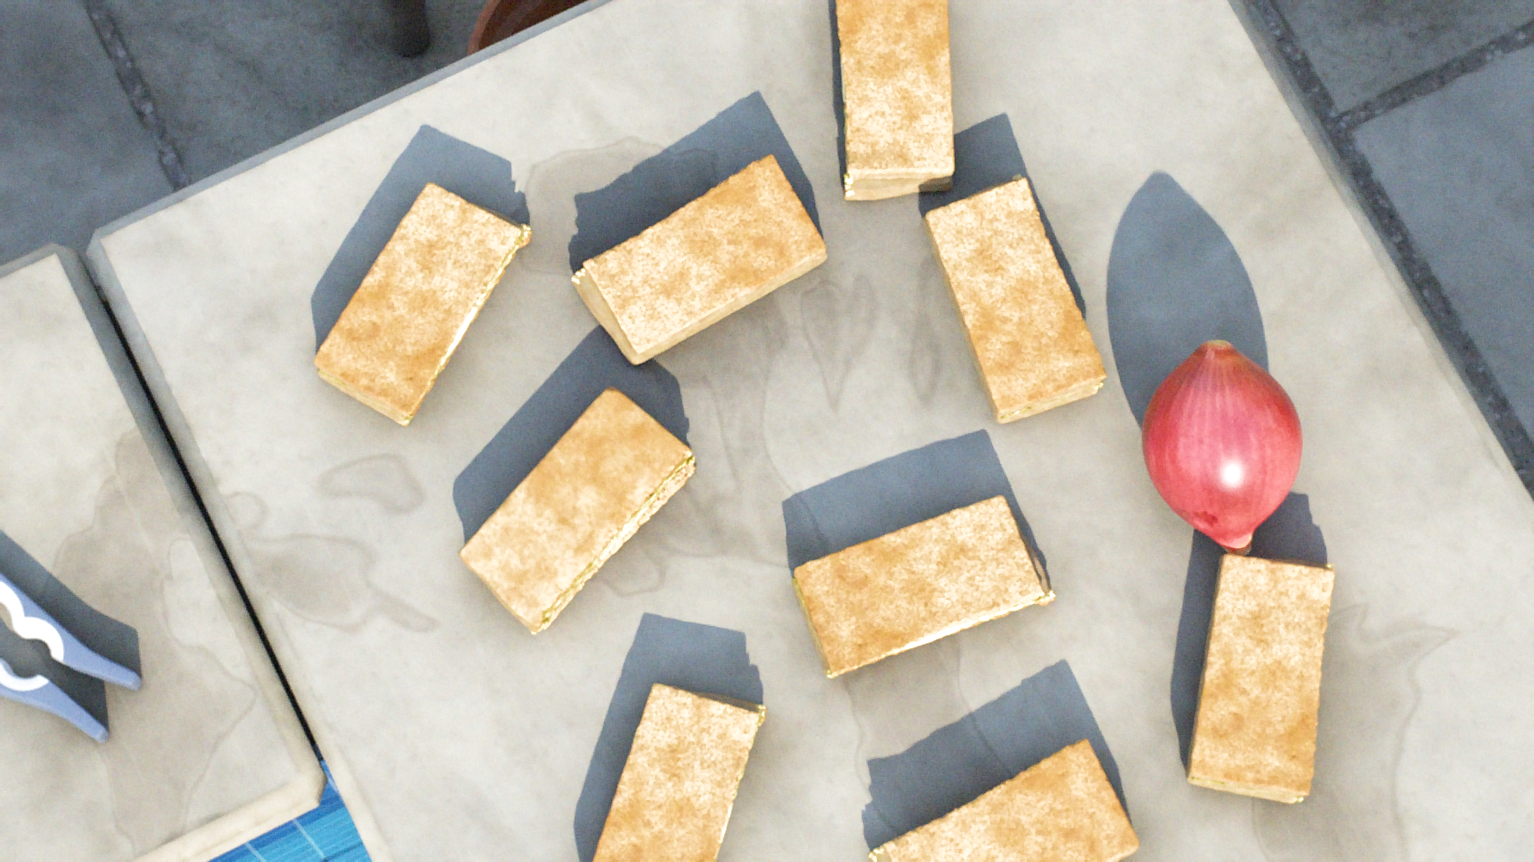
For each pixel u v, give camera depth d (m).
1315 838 1.517
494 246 1.567
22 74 2.574
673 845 1.492
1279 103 1.609
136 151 2.558
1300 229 1.593
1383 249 1.598
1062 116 1.608
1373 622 1.543
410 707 1.533
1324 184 1.599
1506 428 2.501
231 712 1.533
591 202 1.597
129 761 1.527
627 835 1.494
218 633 1.543
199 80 2.573
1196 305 1.583
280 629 1.545
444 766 1.526
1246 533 1.528
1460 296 2.525
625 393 1.572
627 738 1.529
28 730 1.531
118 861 1.515
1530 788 1.523
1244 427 1.493
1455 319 2.523
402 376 1.549
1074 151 1.603
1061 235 1.592
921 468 1.562
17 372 1.576
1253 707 1.509
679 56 1.617
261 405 1.571
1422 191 2.547
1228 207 1.596
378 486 1.561
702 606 1.545
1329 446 1.565
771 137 1.606
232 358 1.577
